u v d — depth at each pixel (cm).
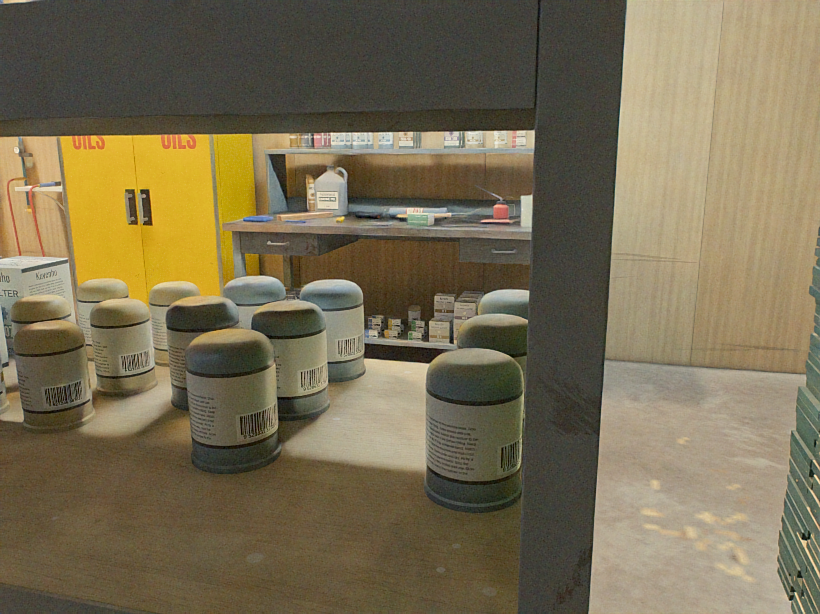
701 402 345.5
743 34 356.3
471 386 58.6
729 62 360.8
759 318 384.9
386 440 76.0
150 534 57.9
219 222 407.4
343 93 36.0
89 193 426.9
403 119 95.2
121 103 39.6
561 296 35.3
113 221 426.8
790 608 192.5
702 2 358.0
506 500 61.7
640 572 209.1
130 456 72.6
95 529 58.8
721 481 264.9
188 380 68.4
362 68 35.4
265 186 447.3
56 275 110.9
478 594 49.9
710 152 372.8
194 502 63.1
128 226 424.7
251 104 37.5
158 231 419.8
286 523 59.5
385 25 34.6
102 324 88.1
